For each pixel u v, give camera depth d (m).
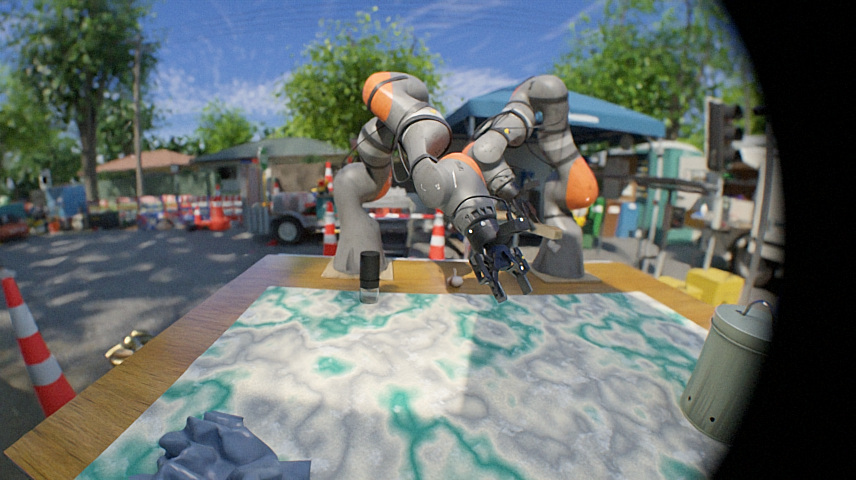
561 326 0.688
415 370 0.587
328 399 0.512
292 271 1.262
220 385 0.544
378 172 1.086
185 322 0.804
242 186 5.374
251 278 1.179
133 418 0.430
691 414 0.277
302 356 0.653
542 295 0.897
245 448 0.375
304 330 0.771
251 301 0.961
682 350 0.456
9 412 1.100
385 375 0.576
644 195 2.977
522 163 5.718
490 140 0.864
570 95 3.443
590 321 0.687
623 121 2.701
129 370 0.564
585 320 0.697
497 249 0.562
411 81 0.819
